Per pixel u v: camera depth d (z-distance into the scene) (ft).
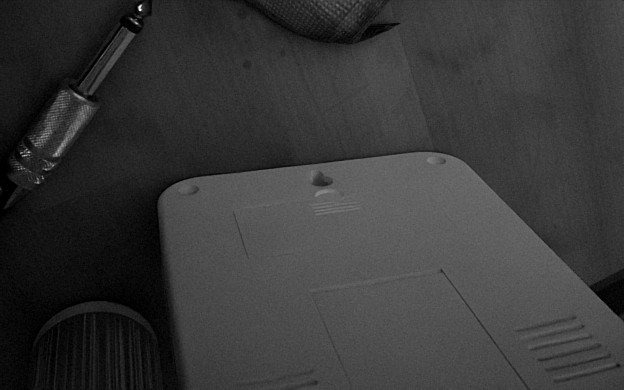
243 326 0.531
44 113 0.657
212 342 0.513
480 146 0.849
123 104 0.709
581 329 0.536
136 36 0.695
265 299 0.562
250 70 0.739
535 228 0.909
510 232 0.664
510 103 0.844
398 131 0.810
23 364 0.754
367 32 0.744
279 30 0.736
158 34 0.701
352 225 0.669
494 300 0.568
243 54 0.732
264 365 0.493
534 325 0.543
